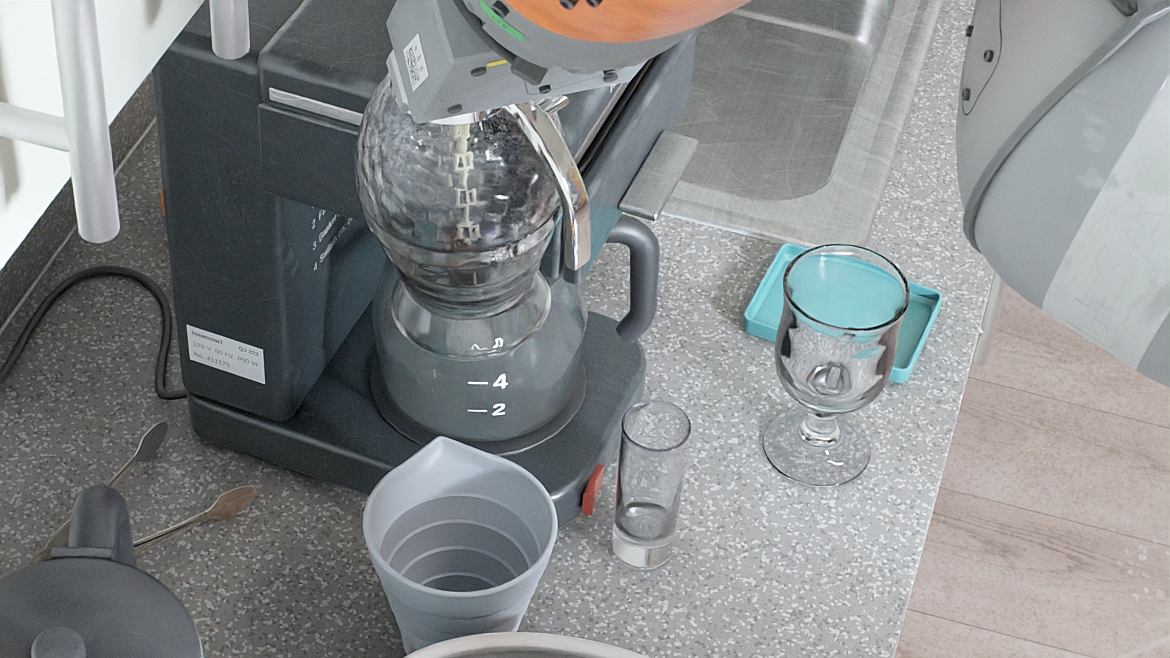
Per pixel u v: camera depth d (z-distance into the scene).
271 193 1.154
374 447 1.277
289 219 1.184
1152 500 2.580
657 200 1.144
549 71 0.840
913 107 1.611
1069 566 2.497
